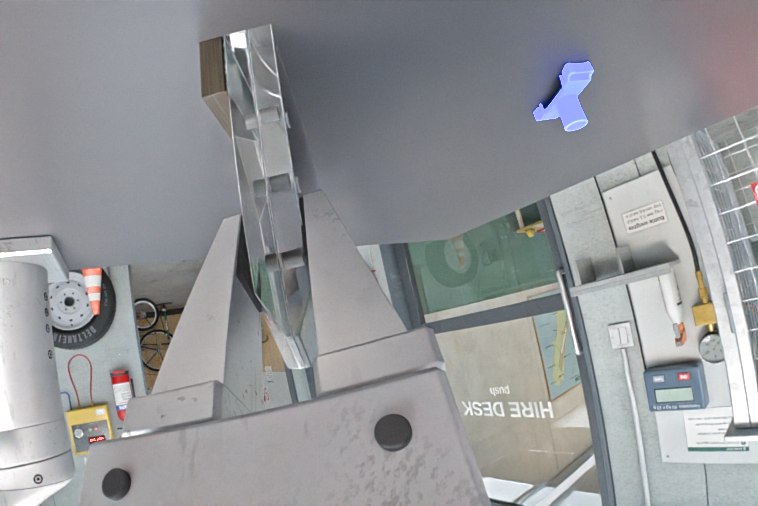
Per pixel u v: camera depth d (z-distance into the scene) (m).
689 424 1.041
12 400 0.248
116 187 0.246
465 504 0.052
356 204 0.418
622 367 1.258
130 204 0.278
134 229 0.330
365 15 0.156
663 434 1.115
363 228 0.524
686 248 1.044
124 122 0.182
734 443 0.917
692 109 0.319
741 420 0.532
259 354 0.124
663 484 1.117
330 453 0.061
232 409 0.089
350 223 0.486
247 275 0.128
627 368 1.225
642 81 0.254
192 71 0.163
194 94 0.179
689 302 1.045
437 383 0.066
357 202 0.412
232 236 0.135
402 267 2.387
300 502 0.056
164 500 0.058
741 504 0.890
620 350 1.263
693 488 1.027
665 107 0.307
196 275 4.320
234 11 0.136
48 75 0.132
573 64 0.219
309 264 0.117
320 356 0.088
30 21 0.104
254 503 0.056
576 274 1.395
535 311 1.646
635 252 1.185
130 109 0.174
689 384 1.002
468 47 0.192
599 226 1.301
